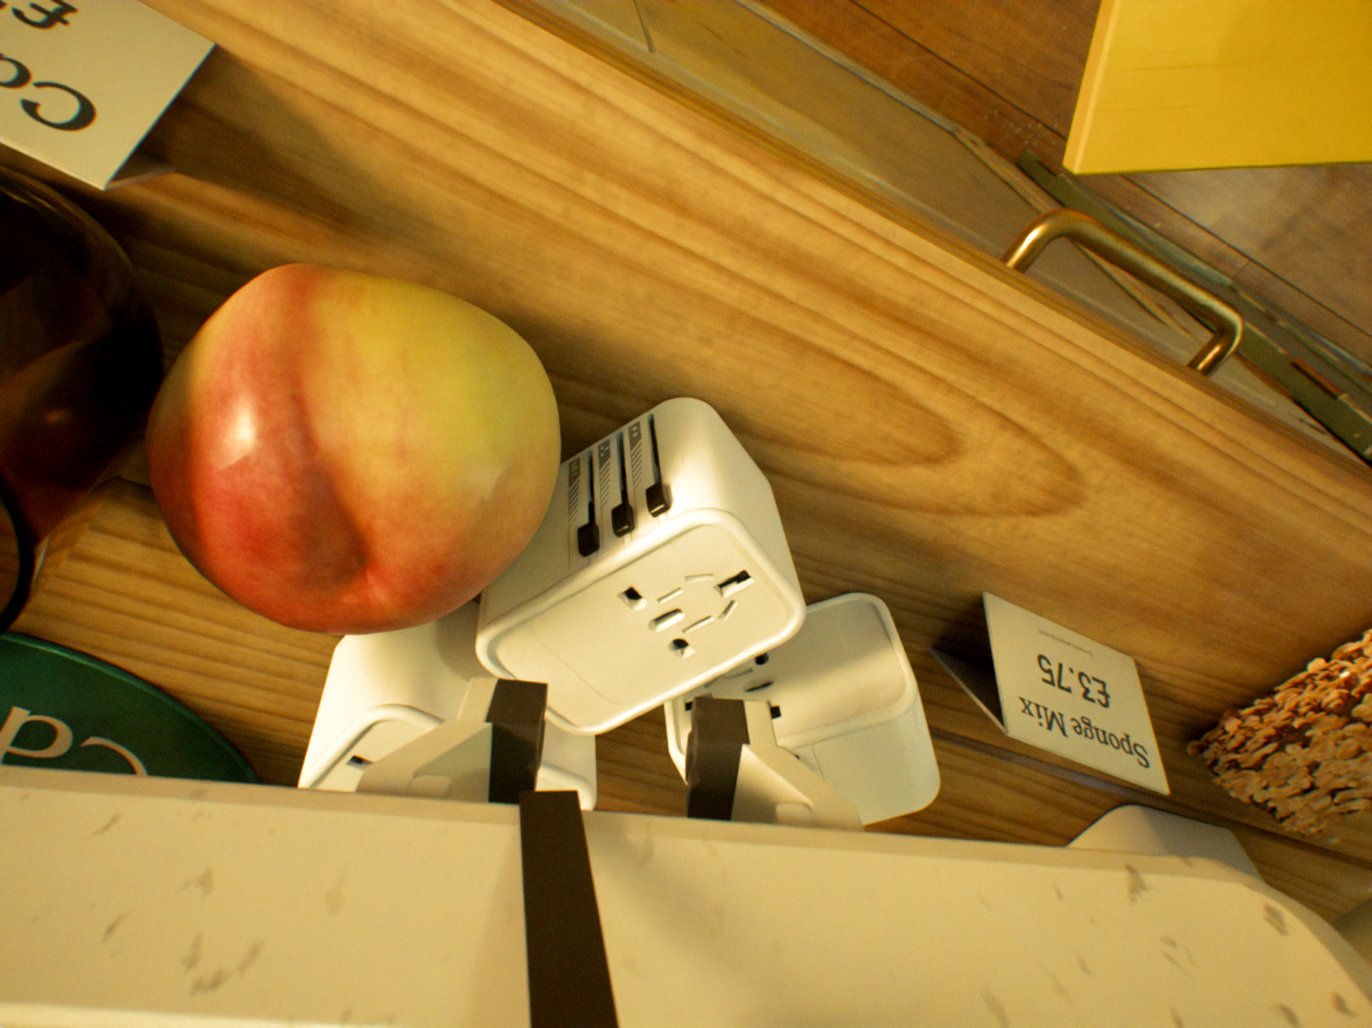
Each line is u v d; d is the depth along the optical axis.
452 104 0.200
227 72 0.192
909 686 0.266
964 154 0.863
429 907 0.112
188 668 0.293
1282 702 0.346
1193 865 0.136
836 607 0.300
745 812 0.167
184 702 0.303
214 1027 0.096
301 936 0.106
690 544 0.215
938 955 0.114
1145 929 0.122
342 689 0.264
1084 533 0.296
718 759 0.167
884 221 0.228
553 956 0.099
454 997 0.101
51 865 0.111
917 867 0.128
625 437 0.248
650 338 0.239
